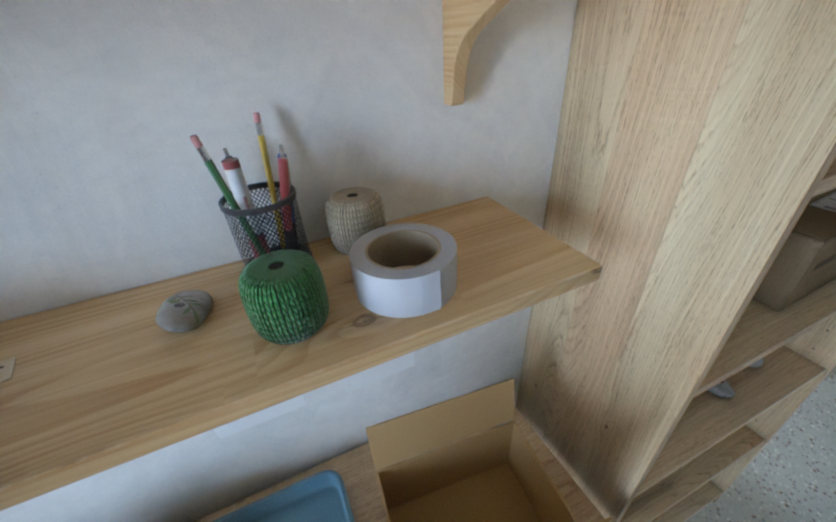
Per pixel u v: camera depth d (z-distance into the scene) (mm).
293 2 378
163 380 324
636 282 547
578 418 775
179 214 432
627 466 680
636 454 650
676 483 1049
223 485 694
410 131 500
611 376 651
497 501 682
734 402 887
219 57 375
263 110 415
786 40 330
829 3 301
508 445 702
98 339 374
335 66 423
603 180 549
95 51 336
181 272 466
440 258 371
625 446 669
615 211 545
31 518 554
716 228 427
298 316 329
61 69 333
